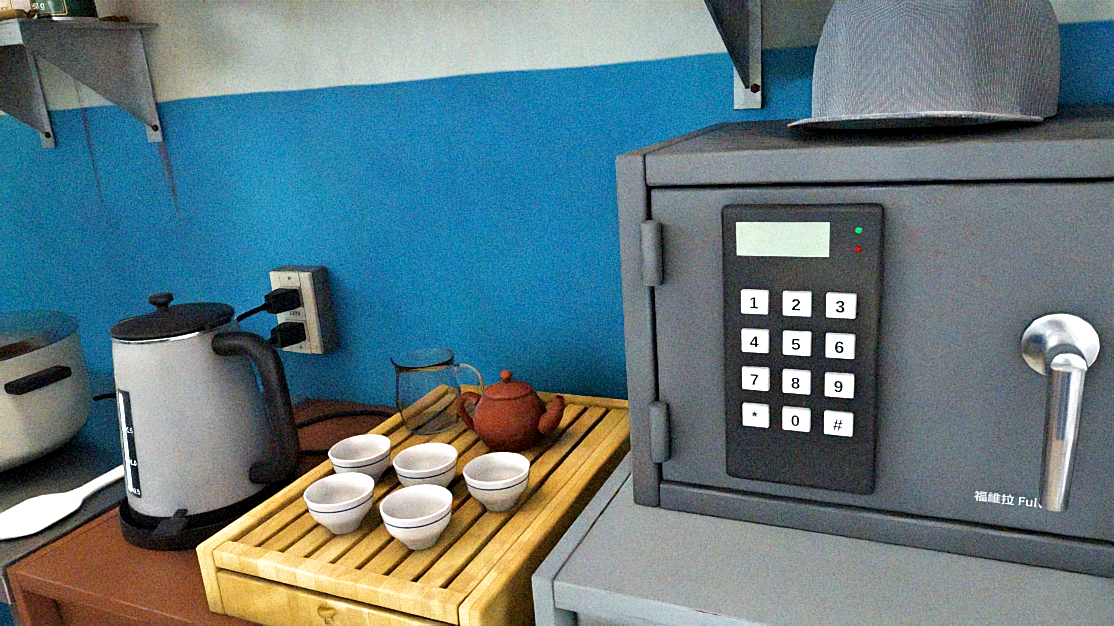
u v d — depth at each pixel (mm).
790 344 534
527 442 827
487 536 683
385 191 1053
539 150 947
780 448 562
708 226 549
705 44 837
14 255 1414
